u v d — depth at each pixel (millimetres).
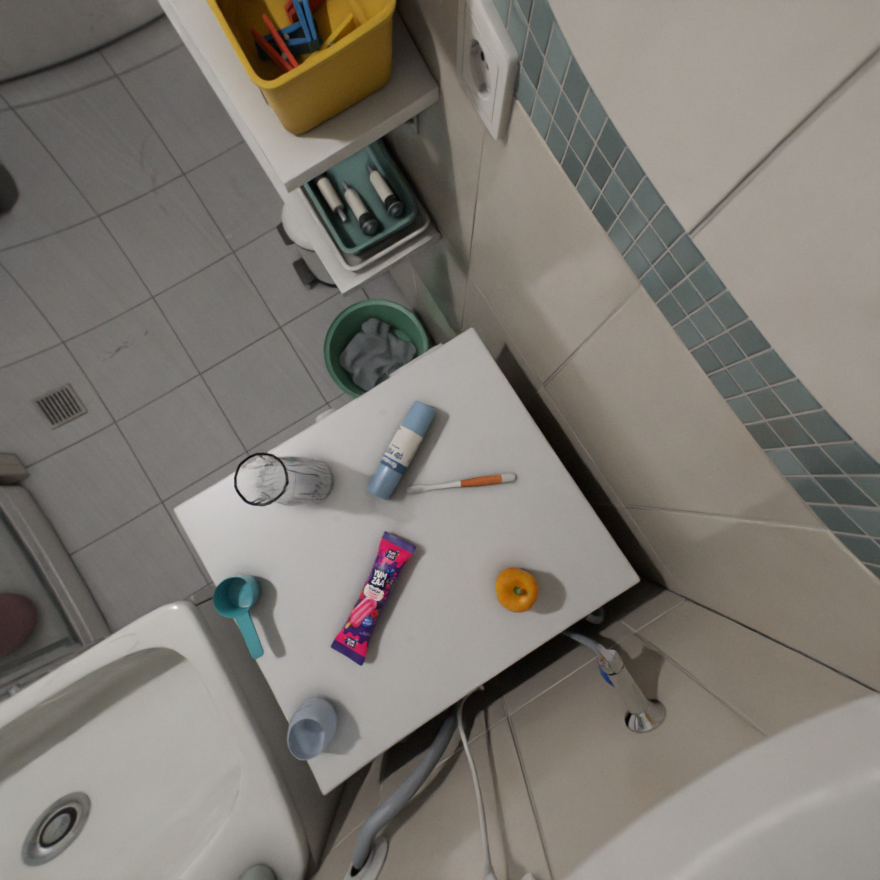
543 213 498
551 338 663
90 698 860
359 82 531
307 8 541
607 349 534
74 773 862
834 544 397
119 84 1767
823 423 332
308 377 1654
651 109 316
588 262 471
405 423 737
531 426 772
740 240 306
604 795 522
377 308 1577
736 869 178
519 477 763
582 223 445
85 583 1596
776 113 261
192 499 770
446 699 731
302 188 858
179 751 858
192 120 1756
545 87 394
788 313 305
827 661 525
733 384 382
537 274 590
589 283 491
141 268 1705
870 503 345
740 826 180
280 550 759
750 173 283
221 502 769
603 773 546
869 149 242
